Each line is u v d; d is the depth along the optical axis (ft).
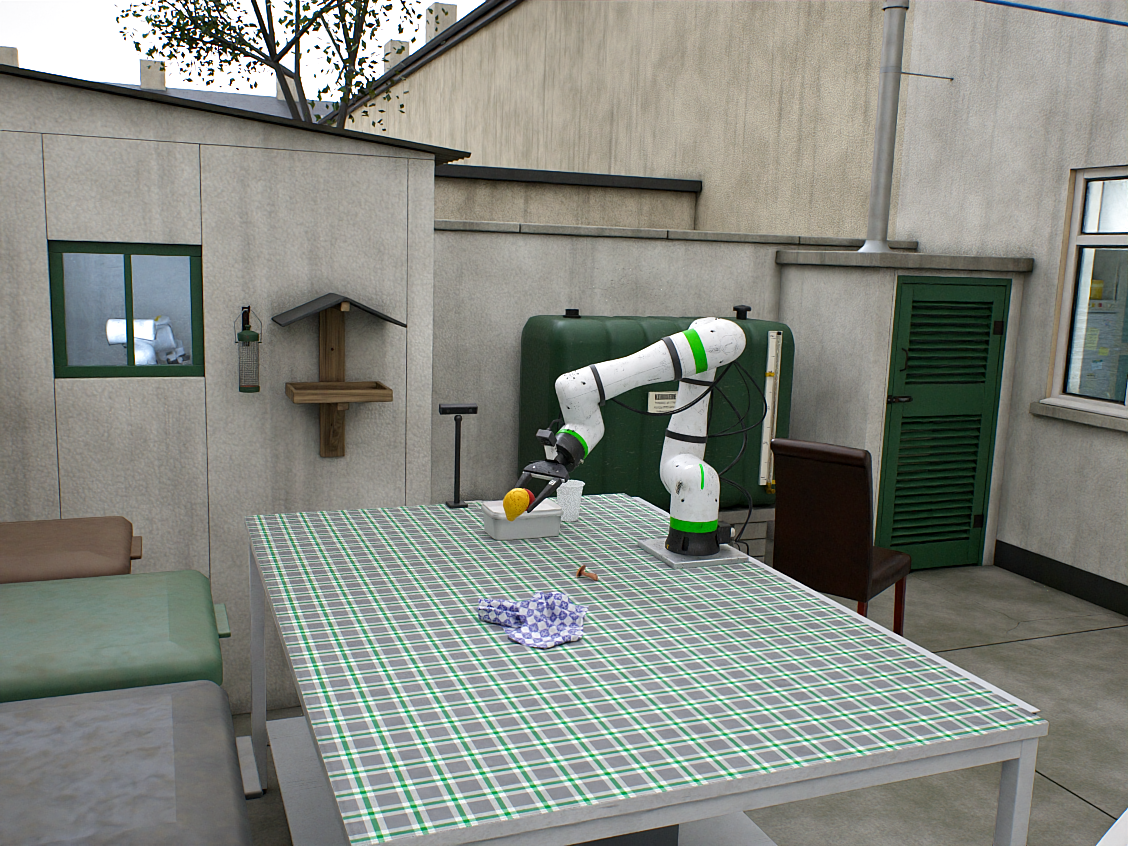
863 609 13.966
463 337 18.629
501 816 5.044
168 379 11.719
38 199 10.941
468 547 9.601
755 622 7.870
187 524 12.062
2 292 10.962
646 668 6.919
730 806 5.548
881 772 5.909
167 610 6.677
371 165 12.156
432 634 7.399
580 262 19.223
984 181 20.096
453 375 18.678
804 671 6.960
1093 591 18.007
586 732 5.962
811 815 10.801
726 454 18.255
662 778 5.465
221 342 11.865
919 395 18.818
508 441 19.287
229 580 12.350
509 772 5.473
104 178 11.139
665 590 8.555
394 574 8.732
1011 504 19.702
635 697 6.458
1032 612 17.446
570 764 5.582
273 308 12.015
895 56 20.020
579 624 7.655
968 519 19.792
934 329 18.716
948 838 10.455
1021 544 19.502
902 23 19.949
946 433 19.257
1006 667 14.997
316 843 8.661
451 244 18.263
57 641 6.103
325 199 12.027
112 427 11.585
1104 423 17.500
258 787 4.767
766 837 8.982
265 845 9.928
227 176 11.593
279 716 12.652
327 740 5.759
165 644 6.130
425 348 12.764
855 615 8.133
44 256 11.052
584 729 5.999
